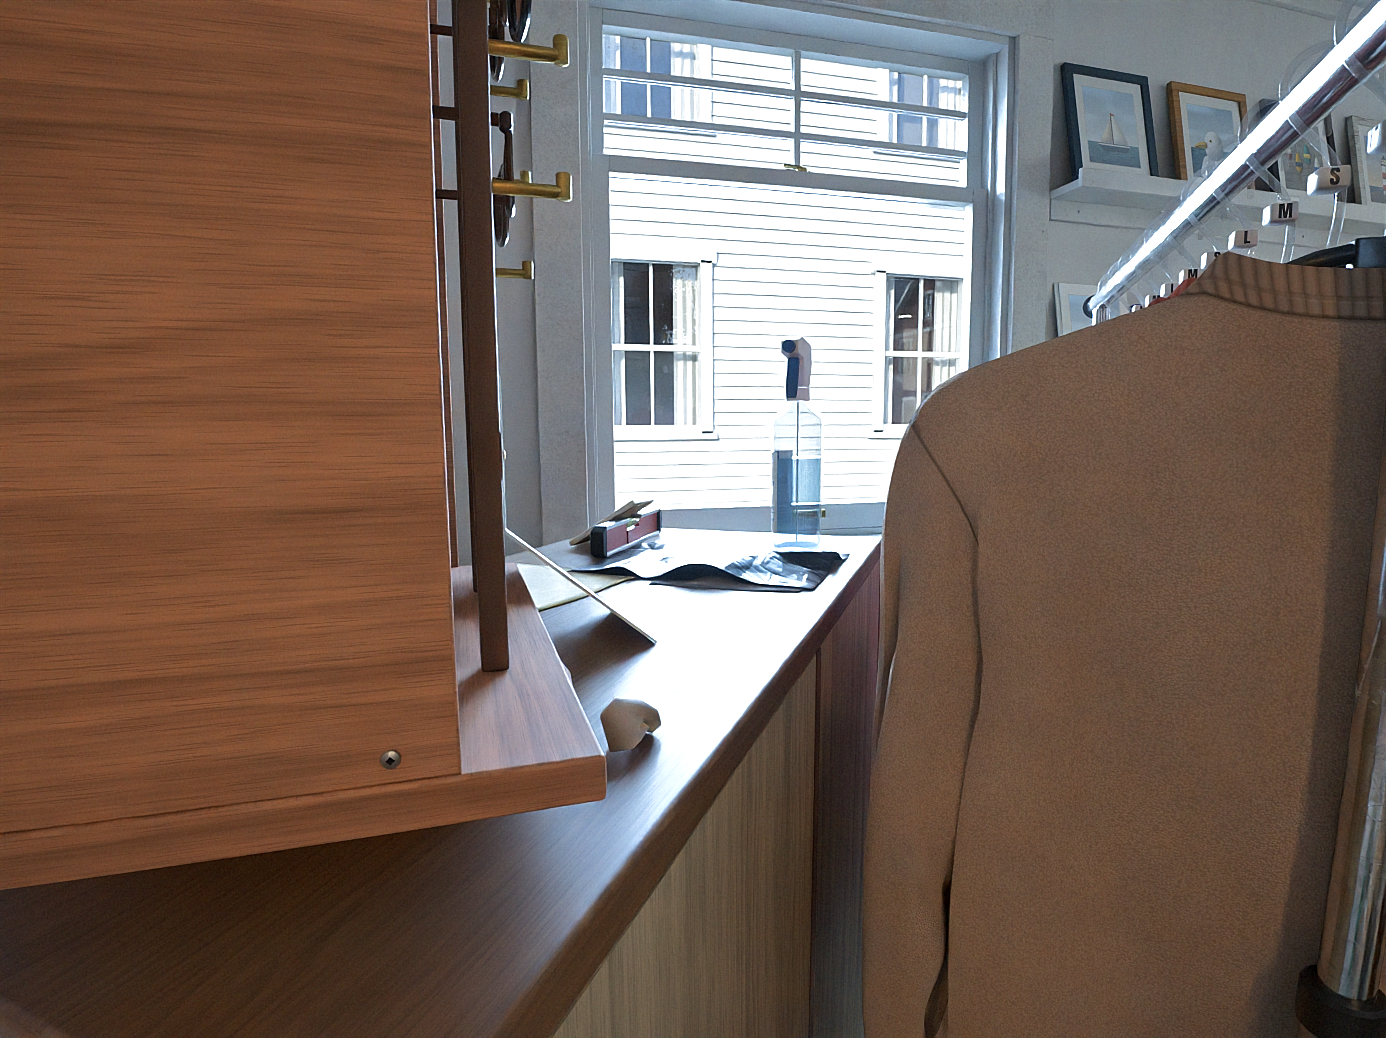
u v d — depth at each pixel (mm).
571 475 1459
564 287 1413
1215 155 1738
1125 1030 424
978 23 1563
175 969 194
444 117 372
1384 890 325
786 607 606
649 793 295
